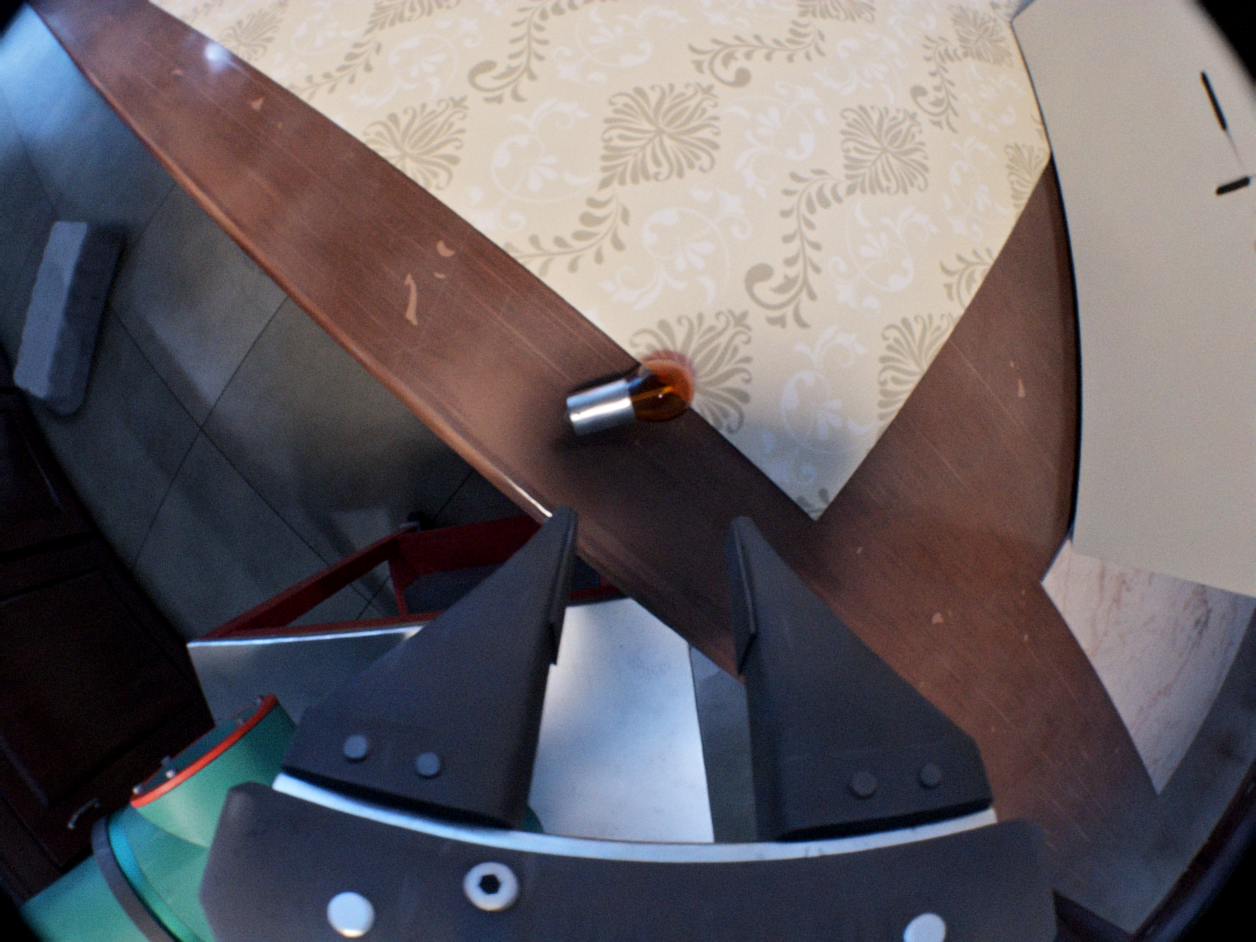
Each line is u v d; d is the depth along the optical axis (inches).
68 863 13.25
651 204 7.74
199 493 41.23
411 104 7.42
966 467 8.31
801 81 7.74
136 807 6.03
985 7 7.80
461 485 42.58
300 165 7.41
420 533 34.71
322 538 42.15
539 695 3.46
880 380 8.08
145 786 6.88
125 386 40.05
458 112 7.48
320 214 7.50
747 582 4.21
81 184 37.72
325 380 41.47
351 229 7.55
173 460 40.88
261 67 7.14
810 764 2.75
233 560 41.75
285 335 41.02
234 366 40.85
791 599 3.99
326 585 23.68
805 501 8.11
